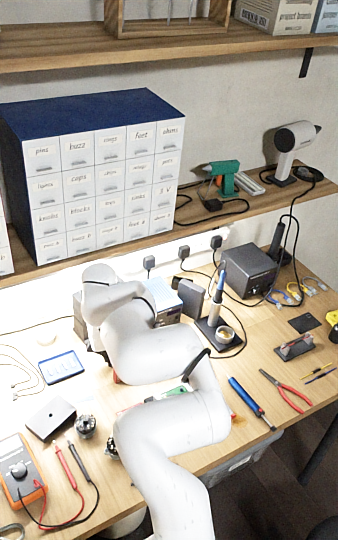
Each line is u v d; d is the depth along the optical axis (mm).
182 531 618
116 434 647
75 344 1268
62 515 936
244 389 1187
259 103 1259
